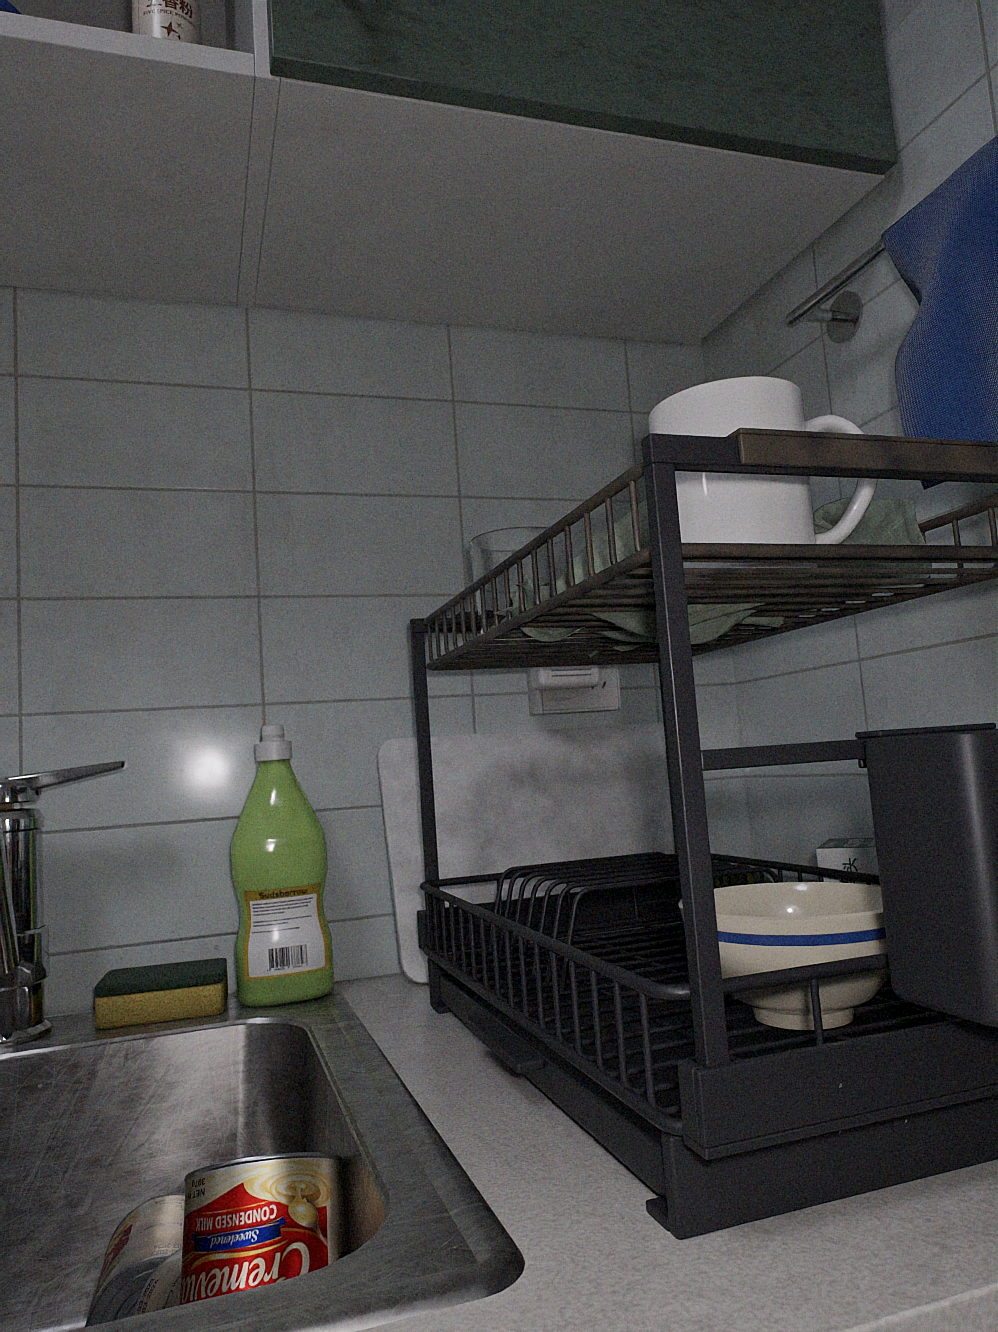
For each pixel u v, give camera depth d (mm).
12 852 683
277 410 871
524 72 627
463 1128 461
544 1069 479
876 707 783
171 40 572
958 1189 365
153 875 788
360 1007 714
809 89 702
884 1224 343
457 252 803
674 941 678
